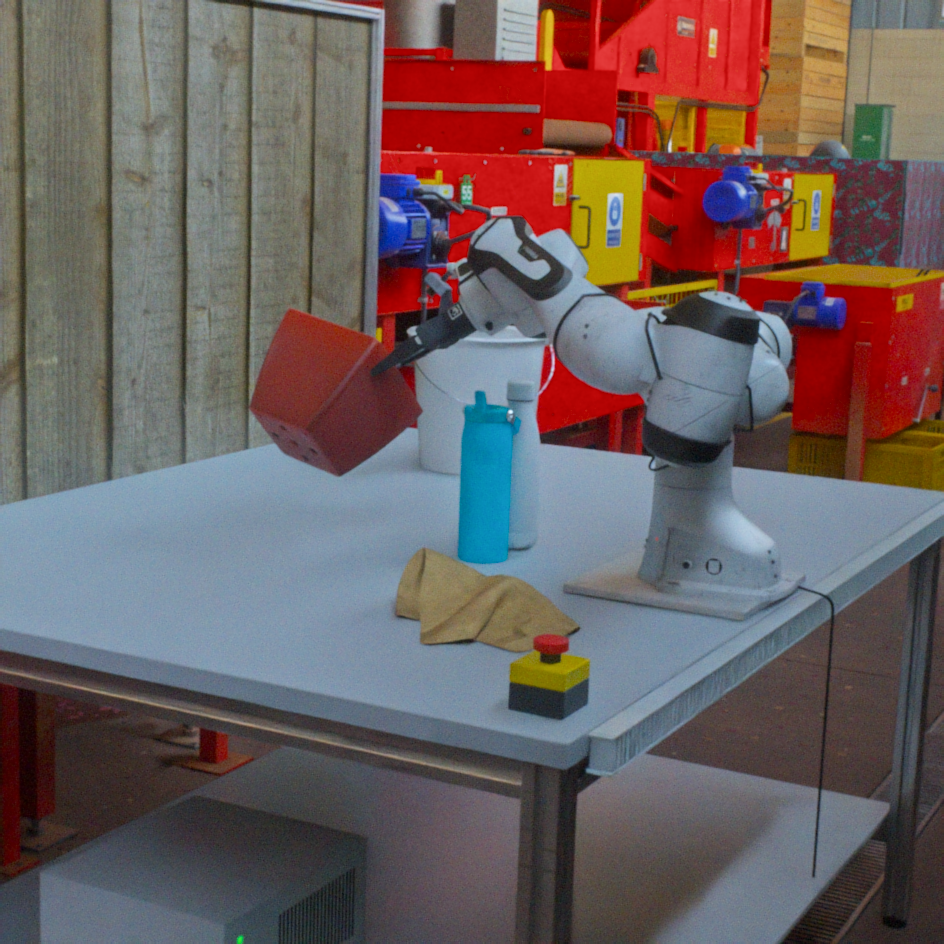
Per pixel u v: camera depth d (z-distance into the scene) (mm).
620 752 1914
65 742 4360
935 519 3109
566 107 8698
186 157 3265
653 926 2888
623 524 2958
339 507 3016
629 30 13273
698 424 2122
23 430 2963
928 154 19130
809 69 18101
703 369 2106
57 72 2935
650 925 2892
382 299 4711
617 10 16472
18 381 2938
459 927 2859
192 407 3370
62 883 2544
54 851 3695
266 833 2734
